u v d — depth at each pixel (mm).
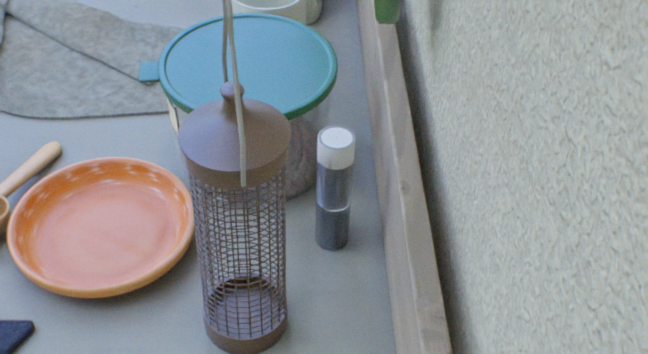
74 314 691
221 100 571
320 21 1012
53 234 743
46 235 743
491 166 520
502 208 494
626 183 314
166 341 674
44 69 923
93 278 709
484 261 540
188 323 688
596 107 344
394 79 750
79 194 779
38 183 760
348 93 912
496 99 507
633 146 307
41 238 740
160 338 676
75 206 769
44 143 842
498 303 505
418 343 555
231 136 531
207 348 671
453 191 639
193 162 532
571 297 375
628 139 312
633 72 307
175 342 674
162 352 667
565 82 382
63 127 860
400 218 641
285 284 659
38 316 689
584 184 358
